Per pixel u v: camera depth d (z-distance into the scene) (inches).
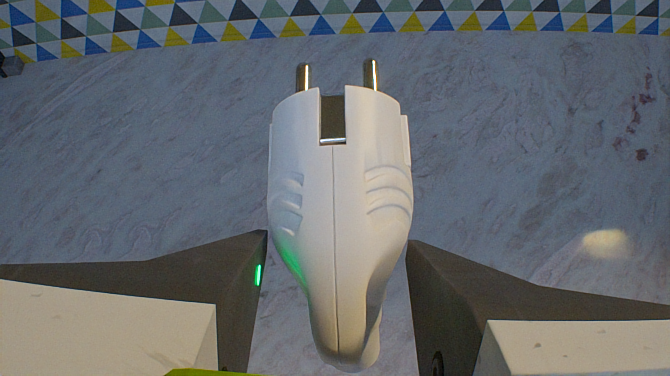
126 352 2.08
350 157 4.44
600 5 19.48
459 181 17.81
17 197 18.13
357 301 4.07
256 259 4.14
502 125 18.82
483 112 19.10
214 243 4.08
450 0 19.50
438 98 19.45
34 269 2.79
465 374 2.79
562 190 17.51
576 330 2.48
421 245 4.70
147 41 20.87
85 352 2.04
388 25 20.74
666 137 18.39
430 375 3.59
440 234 16.94
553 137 18.52
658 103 19.15
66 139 19.25
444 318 3.37
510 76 19.87
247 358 3.89
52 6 18.49
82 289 2.67
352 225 4.22
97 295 2.46
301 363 15.19
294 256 4.27
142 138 19.10
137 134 19.19
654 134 18.47
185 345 2.18
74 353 2.02
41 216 17.73
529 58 20.29
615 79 19.74
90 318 2.27
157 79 20.40
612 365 2.20
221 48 21.01
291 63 20.47
